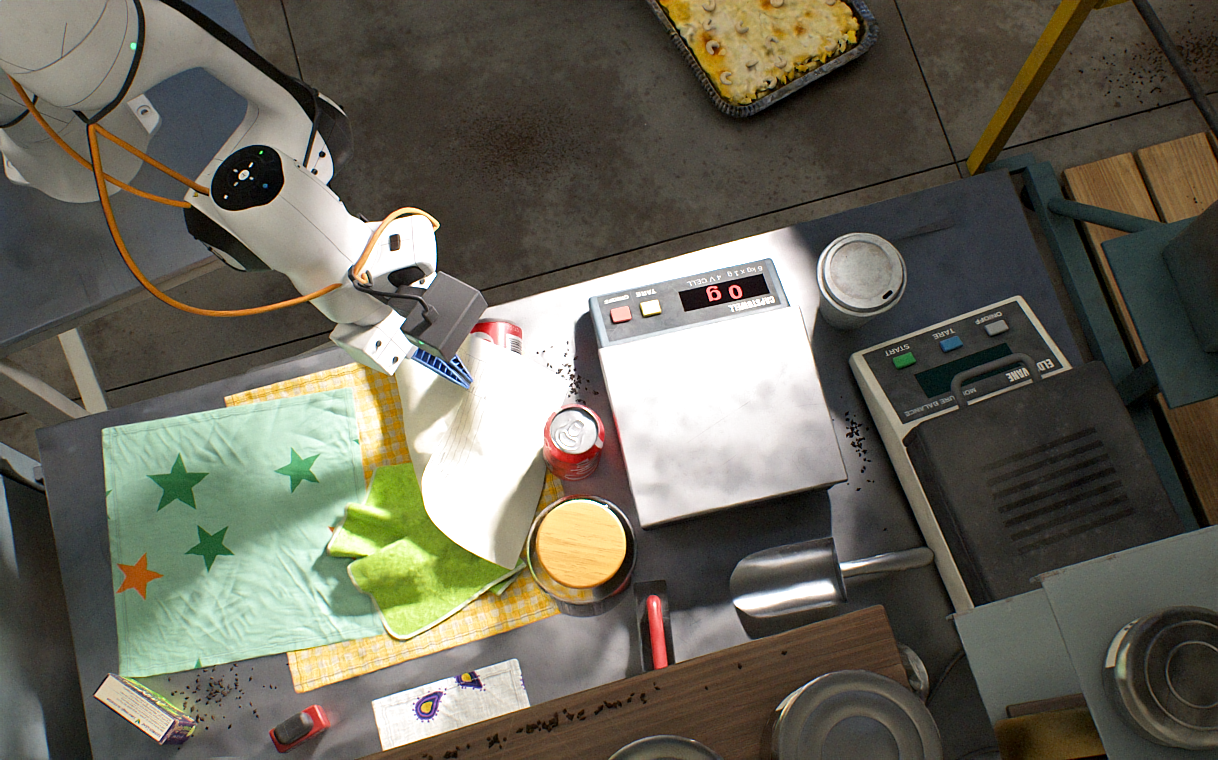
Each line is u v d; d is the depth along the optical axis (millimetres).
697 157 2592
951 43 2653
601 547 1413
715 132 2605
